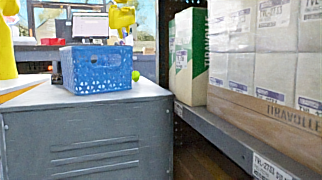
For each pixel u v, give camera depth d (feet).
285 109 0.939
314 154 0.812
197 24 1.742
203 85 1.820
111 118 1.816
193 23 1.728
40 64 9.447
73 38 8.922
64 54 2.246
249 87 1.195
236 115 1.305
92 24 9.101
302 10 0.851
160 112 1.944
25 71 9.301
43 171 1.697
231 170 2.105
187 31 1.808
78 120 1.737
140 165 1.939
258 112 1.110
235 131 1.230
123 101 1.825
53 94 2.024
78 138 1.752
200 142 2.768
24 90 3.074
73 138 1.740
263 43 1.073
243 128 1.240
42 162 1.688
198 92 1.810
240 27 1.252
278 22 0.973
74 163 1.763
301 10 0.858
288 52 0.929
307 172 0.805
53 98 1.840
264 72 1.074
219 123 1.372
